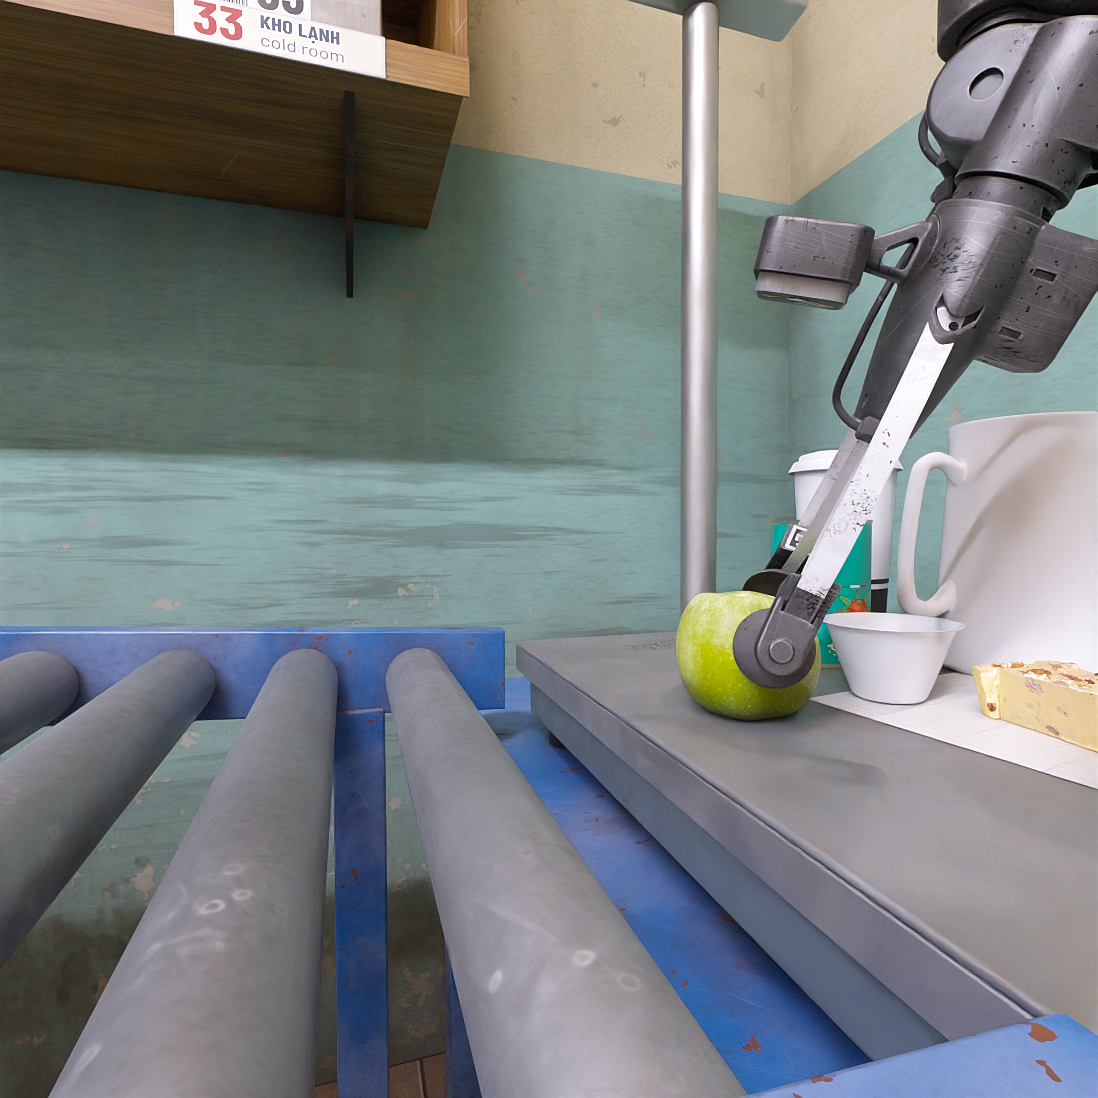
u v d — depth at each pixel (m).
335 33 0.513
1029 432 0.417
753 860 0.241
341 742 0.492
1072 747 0.301
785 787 0.258
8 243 0.698
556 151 0.889
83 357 0.723
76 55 0.523
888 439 0.270
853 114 0.885
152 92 0.568
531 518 0.894
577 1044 0.123
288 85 0.560
